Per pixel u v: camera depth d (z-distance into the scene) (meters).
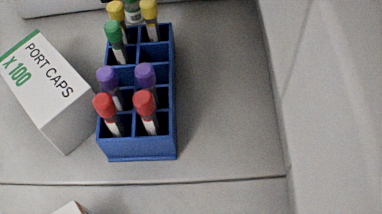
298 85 0.153
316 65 0.126
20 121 0.363
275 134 0.338
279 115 0.332
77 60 0.401
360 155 0.090
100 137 0.303
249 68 0.379
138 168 0.329
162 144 0.305
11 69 0.319
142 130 0.336
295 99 0.160
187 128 0.347
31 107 0.294
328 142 0.117
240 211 0.302
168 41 0.347
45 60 0.321
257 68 0.378
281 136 0.327
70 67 0.314
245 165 0.324
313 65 0.129
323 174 0.123
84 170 0.330
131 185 0.322
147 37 0.377
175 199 0.311
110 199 0.314
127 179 0.324
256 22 0.413
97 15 0.437
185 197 0.312
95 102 0.262
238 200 0.307
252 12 0.422
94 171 0.329
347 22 0.108
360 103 0.093
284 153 0.317
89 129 0.340
